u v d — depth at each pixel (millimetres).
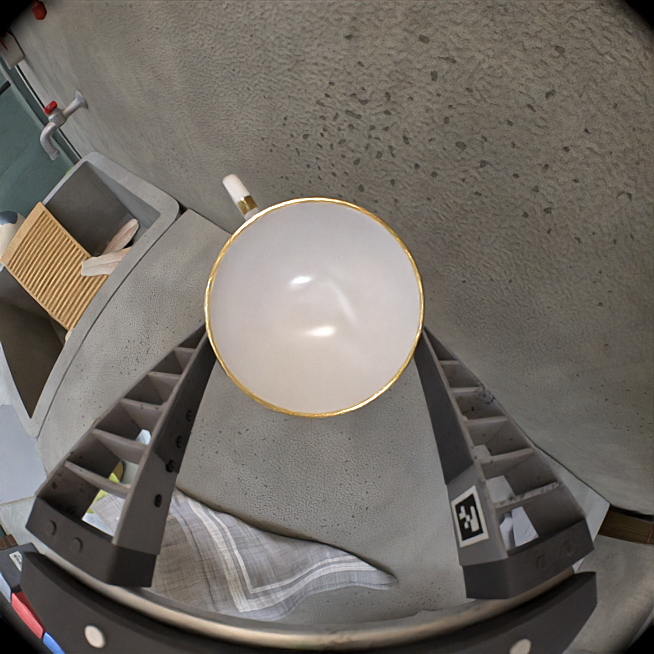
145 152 297
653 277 59
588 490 300
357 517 290
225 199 296
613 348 107
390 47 67
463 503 62
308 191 196
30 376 340
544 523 54
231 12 67
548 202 85
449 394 86
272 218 105
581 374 148
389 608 242
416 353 119
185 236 383
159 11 64
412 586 256
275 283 143
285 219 111
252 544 252
